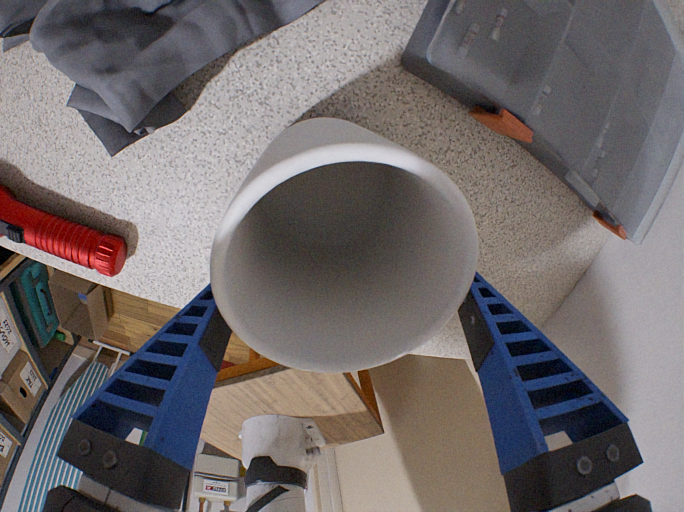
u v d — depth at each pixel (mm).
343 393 484
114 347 1381
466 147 175
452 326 272
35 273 817
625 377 190
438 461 476
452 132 168
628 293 214
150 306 1270
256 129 152
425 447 526
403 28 129
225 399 455
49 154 125
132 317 1291
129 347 1408
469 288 85
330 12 120
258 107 145
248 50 126
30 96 99
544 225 221
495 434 61
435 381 577
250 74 134
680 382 129
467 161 180
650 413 148
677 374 135
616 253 237
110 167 144
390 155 59
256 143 156
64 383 1104
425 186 87
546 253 240
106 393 54
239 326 80
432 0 113
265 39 124
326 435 584
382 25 127
